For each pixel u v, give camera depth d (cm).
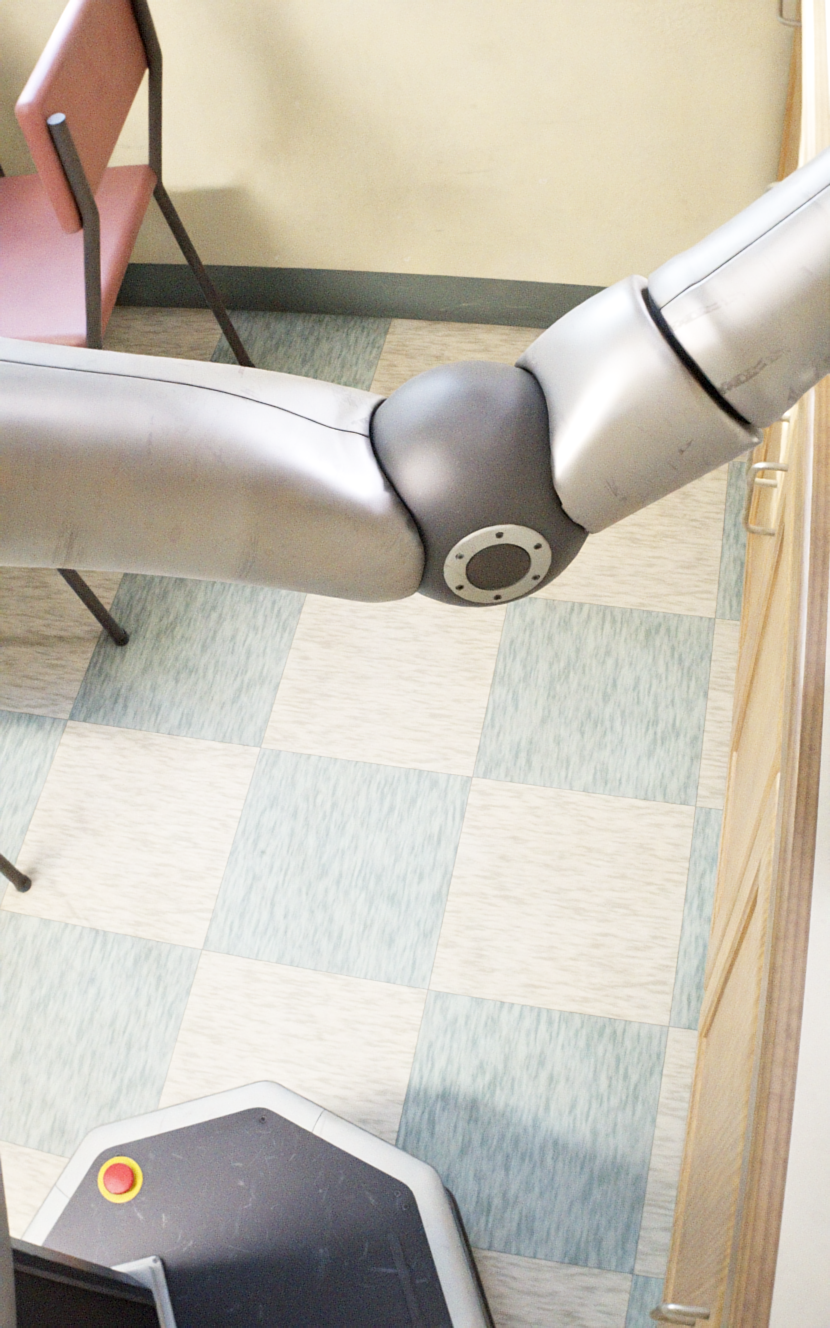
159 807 175.7
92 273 148.9
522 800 170.7
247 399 44.9
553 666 181.2
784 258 41.4
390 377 214.3
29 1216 147.3
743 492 194.0
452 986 158.2
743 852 111.4
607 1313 135.5
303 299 222.8
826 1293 55.2
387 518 45.6
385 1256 117.8
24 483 41.6
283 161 196.8
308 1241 119.3
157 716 183.6
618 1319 135.0
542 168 188.4
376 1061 154.1
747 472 121.8
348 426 47.1
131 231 170.8
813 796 68.7
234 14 173.9
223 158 198.3
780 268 41.5
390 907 164.7
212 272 221.0
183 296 227.7
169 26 177.4
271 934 164.3
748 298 42.2
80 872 171.7
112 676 188.1
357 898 165.8
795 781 69.4
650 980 155.9
